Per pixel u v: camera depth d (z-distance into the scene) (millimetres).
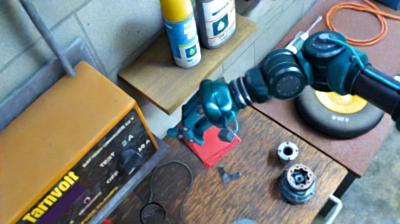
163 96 781
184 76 805
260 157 1106
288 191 986
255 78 622
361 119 1223
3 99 610
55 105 636
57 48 603
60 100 641
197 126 702
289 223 983
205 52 838
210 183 1077
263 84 608
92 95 639
